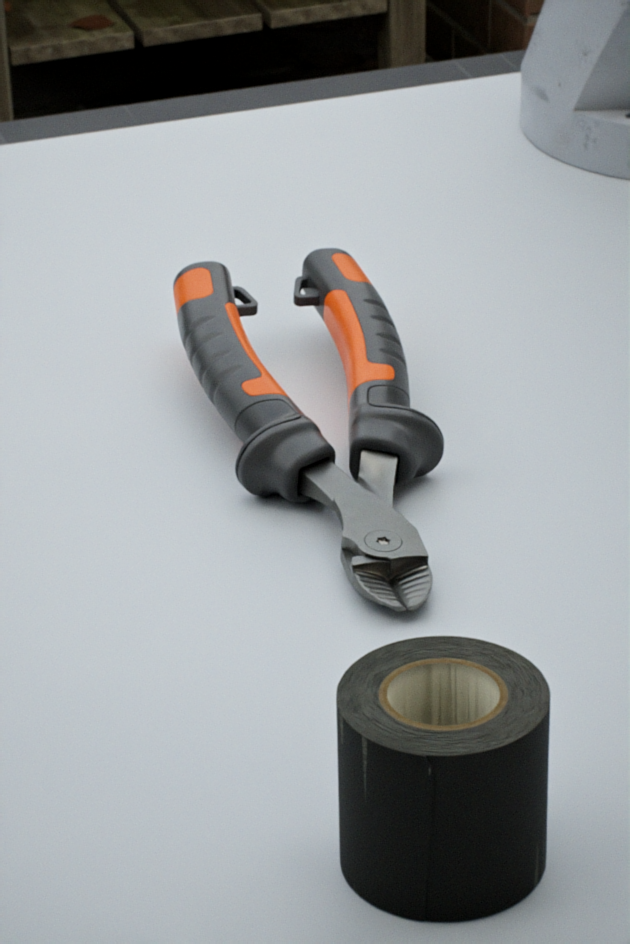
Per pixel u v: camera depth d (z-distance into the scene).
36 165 1.028
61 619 0.739
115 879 0.637
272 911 0.625
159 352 0.883
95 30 2.925
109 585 0.755
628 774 0.669
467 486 0.800
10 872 0.640
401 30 3.029
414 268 0.937
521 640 0.724
